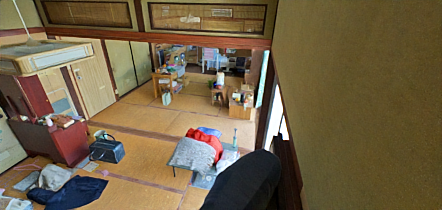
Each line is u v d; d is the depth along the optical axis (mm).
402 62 199
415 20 189
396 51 209
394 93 204
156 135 3326
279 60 1243
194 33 2284
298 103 610
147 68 5608
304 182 459
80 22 2648
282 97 934
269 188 423
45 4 2646
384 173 205
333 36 391
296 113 620
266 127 2606
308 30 598
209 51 6094
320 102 418
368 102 248
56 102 3054
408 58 191
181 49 6699
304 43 629
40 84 2237
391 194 192
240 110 3793
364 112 254
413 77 183
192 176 2536
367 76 257
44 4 2643
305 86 553
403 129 187
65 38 3115
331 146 339
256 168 450
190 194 2294
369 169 230
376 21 252
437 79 158
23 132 2485
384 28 234
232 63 6506
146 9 2293
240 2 2007
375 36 250
